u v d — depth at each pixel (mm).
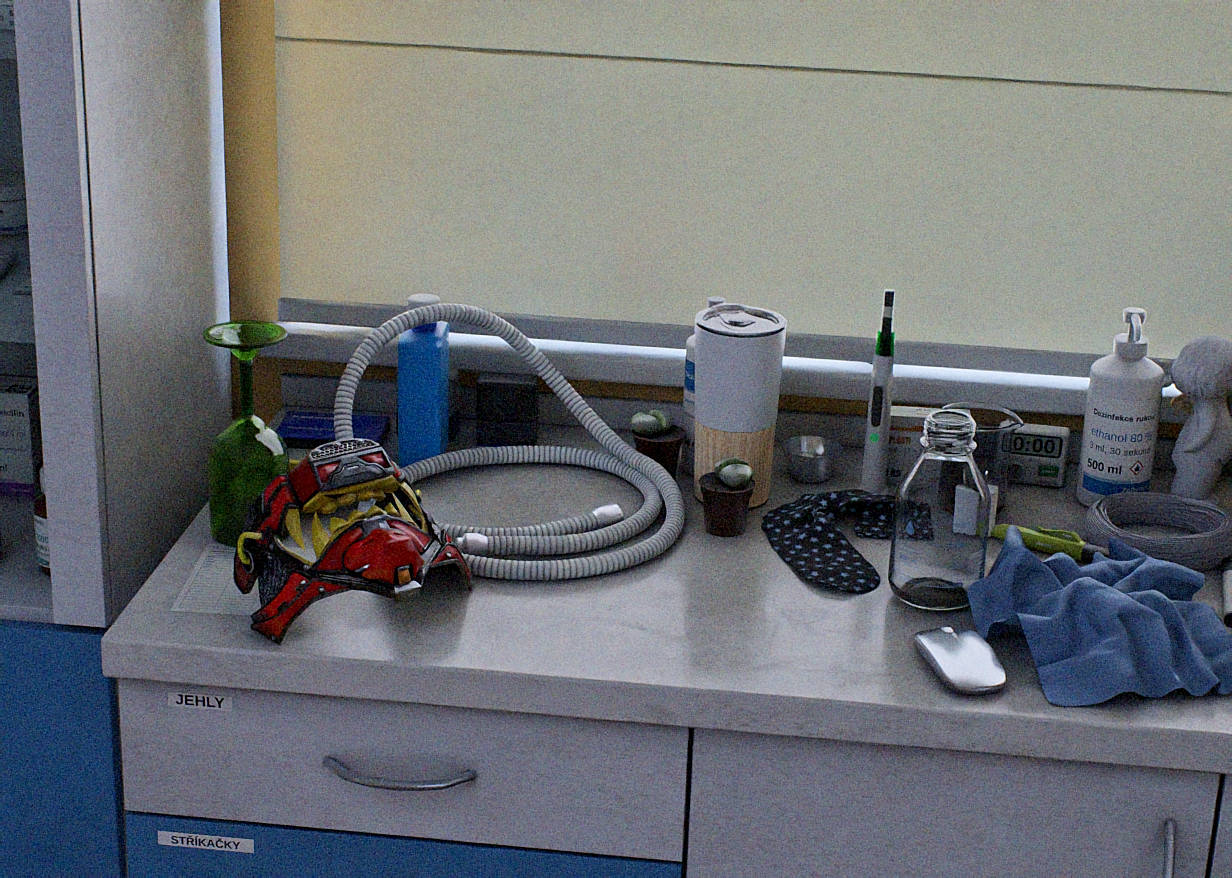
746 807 1922
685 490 2265
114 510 2074
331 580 1905
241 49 2328
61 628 2096
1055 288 2300
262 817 1982
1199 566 2110
